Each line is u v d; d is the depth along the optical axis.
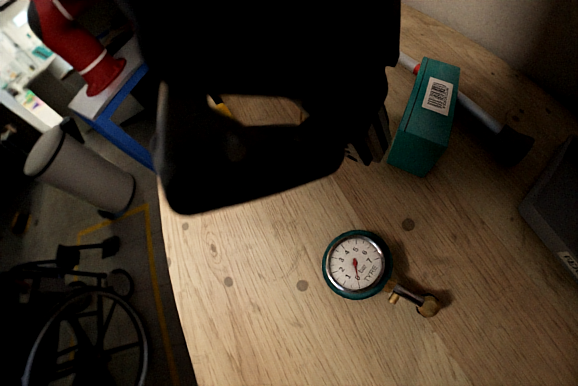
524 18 0.235
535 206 0.126
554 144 0.178
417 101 0.190
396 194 0.203
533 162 0.175
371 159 0.108
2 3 0.262
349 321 0.128
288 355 0.112
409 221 0.181
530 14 0.223
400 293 0.123
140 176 1.285
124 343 0.526
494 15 0.287
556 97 0.223
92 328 0.550
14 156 1.364
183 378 0.448
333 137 0.076
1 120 1.122
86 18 1.271
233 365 0.106
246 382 0.095
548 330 0.069
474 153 0.209
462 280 0.127
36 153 0.656
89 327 0.550
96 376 0.386
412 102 0.191
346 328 0.124
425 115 0.178
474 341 0.088
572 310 0.070
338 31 0.050
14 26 3.549
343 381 0.091
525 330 0.077
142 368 0.430
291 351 0.114
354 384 0.088
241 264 0.178
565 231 0.113
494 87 0.263
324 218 0.202
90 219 1.054
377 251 0.150
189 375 0.461
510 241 0.134
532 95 0.235
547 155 0.173
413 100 0.192
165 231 0.208
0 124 1.129
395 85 0.305
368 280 0.135
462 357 0.082
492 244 0.139
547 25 0.203
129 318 0.623
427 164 0.184
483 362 0.074
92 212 1.095
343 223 0.195
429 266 0.146
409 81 0.305
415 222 0.179
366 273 0.140
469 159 0.206
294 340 0.122
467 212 0.169
